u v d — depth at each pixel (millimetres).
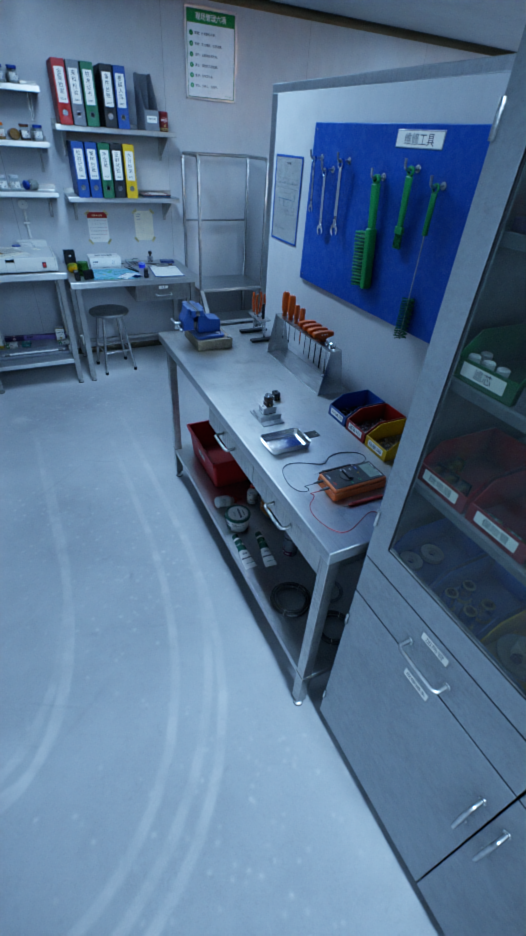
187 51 3069
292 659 1503
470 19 3171
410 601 921
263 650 1736
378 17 3287
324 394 1682
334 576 1149
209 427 2421
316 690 1622
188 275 3357
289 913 1149
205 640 1756
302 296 1897
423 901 1183
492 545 733
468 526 767
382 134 1293
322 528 1097
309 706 1574
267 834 1277
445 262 1194
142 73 3036
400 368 1456
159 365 3790
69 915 1123
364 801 1356
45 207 3222
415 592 900
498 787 806
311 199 1624
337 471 1228
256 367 1844
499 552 721
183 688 1599
